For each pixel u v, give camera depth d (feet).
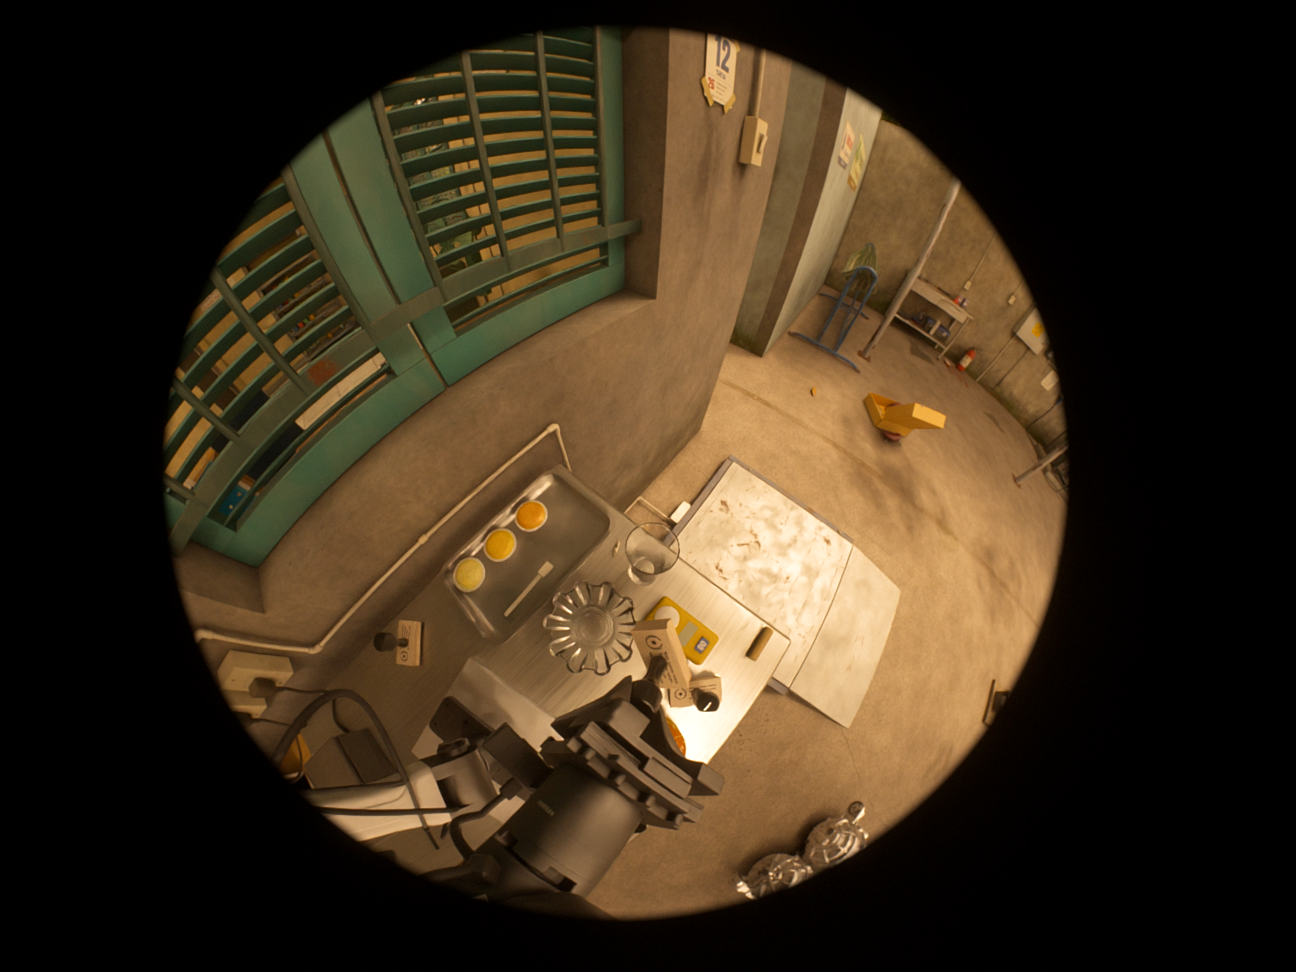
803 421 5.425
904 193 4.895
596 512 1.600
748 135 1.069
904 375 6.683
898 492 4.397
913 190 4.507
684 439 4.749
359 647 1.250
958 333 6.225
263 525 0.721
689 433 4.790
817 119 1.918
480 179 0.758
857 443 5.095
